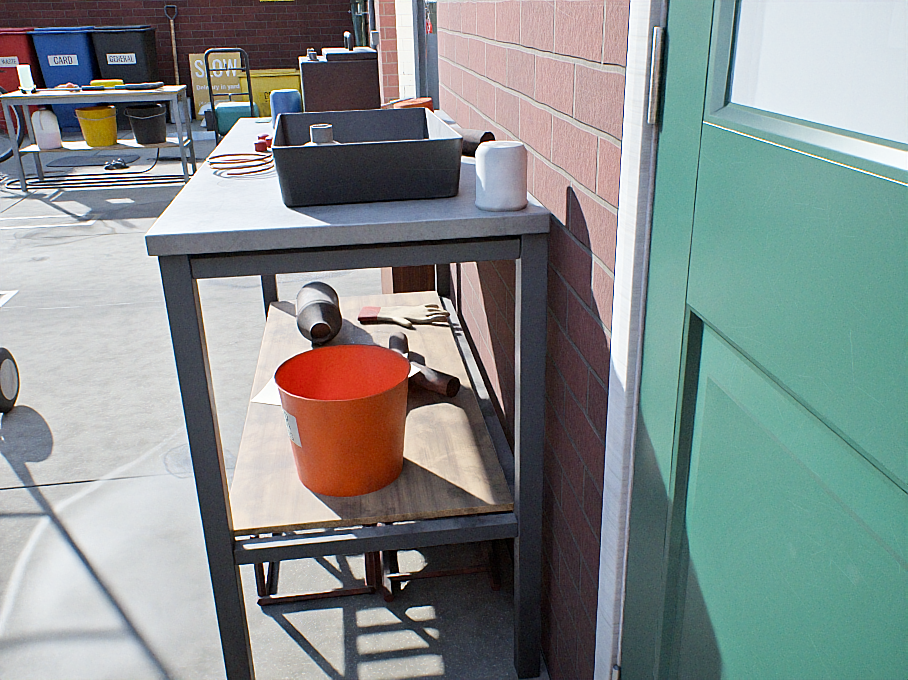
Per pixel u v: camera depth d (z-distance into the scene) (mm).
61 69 8059
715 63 707
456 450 1547
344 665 1519
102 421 2449
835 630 587
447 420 1659
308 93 1868
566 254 1159
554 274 1237
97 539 1902
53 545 1888
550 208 1232
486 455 1527
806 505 612
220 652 1559
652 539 939
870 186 505
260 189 1343
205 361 1186
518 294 1216
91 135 5630
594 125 989
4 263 4022
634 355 940
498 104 1578
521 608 1415
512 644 1556
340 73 1864
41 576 1786
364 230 1123
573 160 1090
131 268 3892
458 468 1487
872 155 510
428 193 1236
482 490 1418
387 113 1561
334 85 1871
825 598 597
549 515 1394
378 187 1220
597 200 998
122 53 8066
